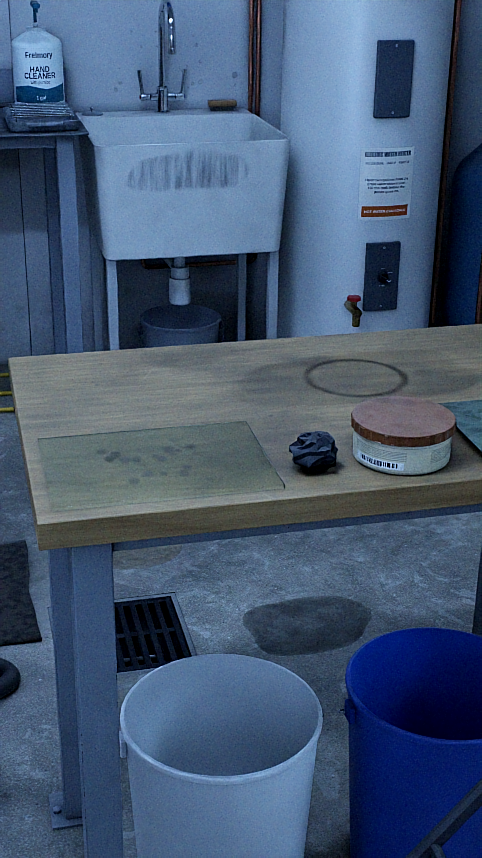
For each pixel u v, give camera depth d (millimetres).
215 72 3940
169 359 1839
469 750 1764
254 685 1957
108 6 3781
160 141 3866
